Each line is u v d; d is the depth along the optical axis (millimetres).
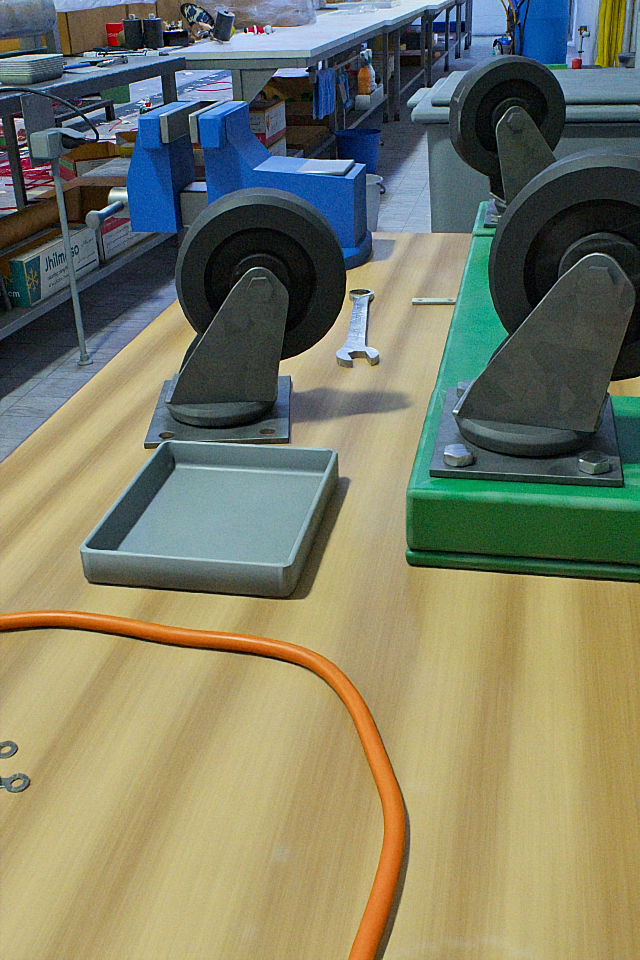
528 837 319
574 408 453
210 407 599
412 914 295
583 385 446
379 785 334
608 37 3963
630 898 297
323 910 297
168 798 339
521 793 336
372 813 330
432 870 309
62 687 394
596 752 352
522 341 448
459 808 331
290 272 580
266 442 587
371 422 611
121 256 3685
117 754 359
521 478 448
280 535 487
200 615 434
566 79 1891
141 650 413
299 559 450
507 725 366
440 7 8125
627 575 444
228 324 582
